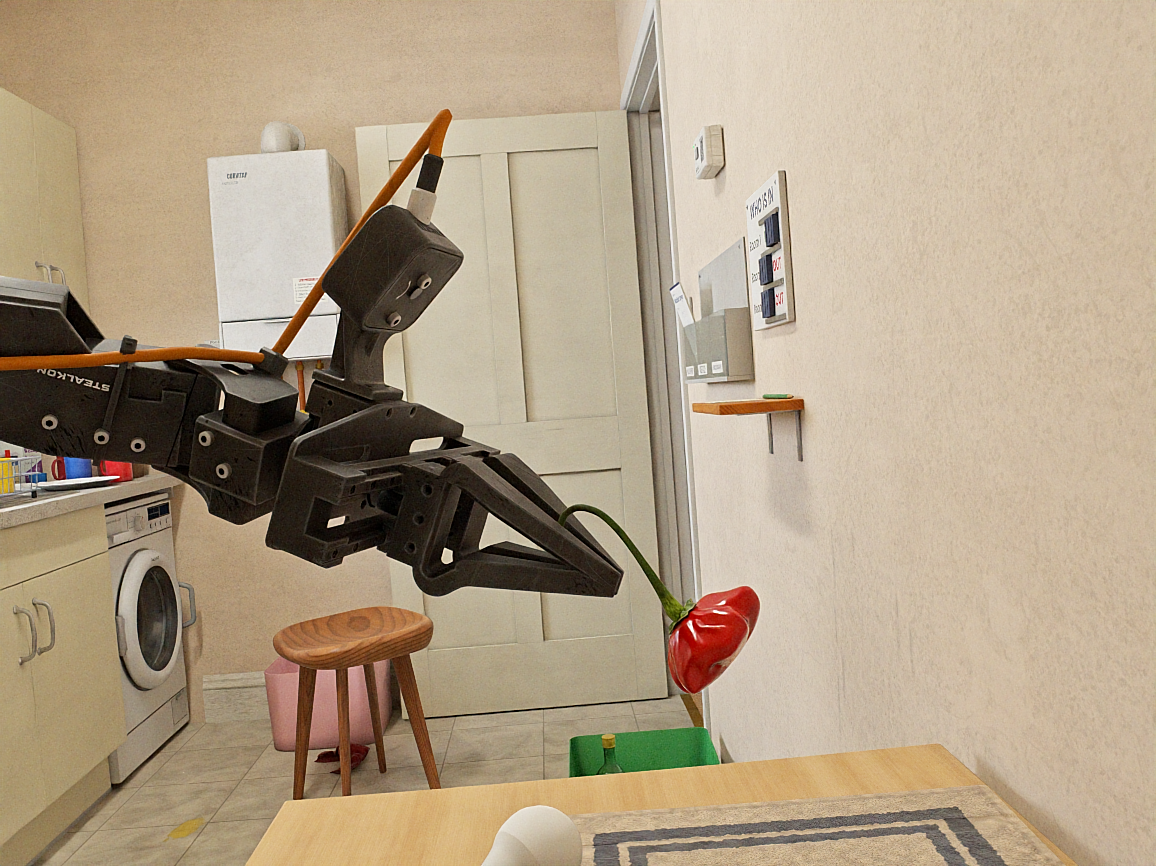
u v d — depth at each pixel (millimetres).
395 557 390
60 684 2556
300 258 3236
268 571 3547
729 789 828
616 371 3401
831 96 1153
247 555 3542
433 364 3388
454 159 3368
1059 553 709
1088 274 644
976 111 786
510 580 387
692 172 2159
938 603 945
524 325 3397
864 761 865
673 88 2332
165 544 3431
